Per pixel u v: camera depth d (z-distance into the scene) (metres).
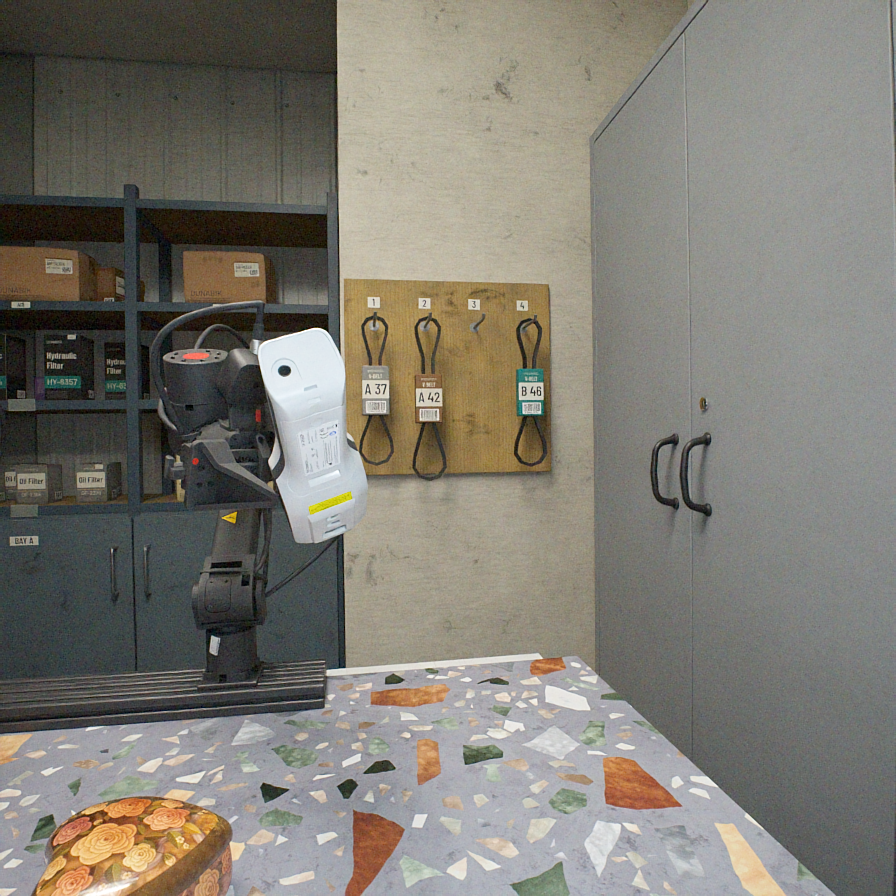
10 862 0.448
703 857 0.449
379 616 1.511
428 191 1.520
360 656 1.505
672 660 1.011
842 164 0.637
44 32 2.195
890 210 0.580
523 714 0.693
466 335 1.522
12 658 1.942
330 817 0.506
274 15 2.145
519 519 1.566
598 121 1.589
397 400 1.496
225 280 2.134
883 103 0.584
